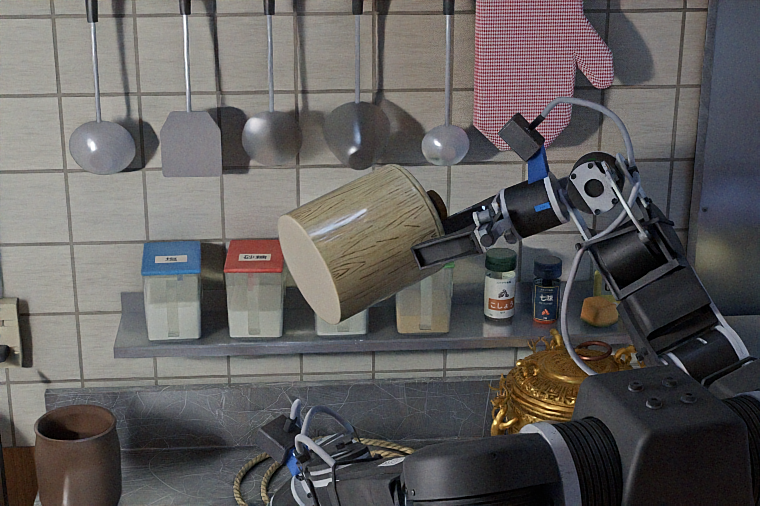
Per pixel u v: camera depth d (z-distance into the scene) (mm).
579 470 1019
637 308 1327
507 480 997
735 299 1888
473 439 1052
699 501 1039
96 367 1852
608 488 1023
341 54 1727
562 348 1668
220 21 1700
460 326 1786
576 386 1576
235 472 1823
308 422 1280
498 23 1679
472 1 1716
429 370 1893
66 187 1760
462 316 1818
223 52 1714
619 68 1762
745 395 1117
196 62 1716
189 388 1858
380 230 1399
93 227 1782
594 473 1020
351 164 1695
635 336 1350
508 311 1796
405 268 1420
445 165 1742
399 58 1735
